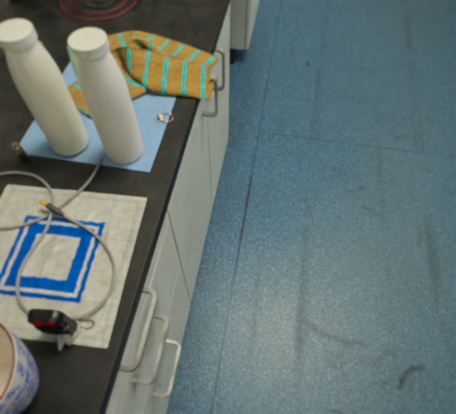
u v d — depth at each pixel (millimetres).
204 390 1115
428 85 1841
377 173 1550
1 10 663
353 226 1416
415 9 2192
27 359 346
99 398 389
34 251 476
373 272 1318
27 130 588
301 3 2218
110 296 446
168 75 631
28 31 414
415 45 2010
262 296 1269
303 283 1294
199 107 842
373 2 2228
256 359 1162
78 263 468
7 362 398
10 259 470
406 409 1092
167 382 955
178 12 763
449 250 1365
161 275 716
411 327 1217
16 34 411
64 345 417
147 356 700
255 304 1254
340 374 1141
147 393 748
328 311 1243
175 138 581
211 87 652
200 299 1262
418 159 1591
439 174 1549
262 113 1731
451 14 2167
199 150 920
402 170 1559
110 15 756
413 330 1212
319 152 1608
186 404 1095
